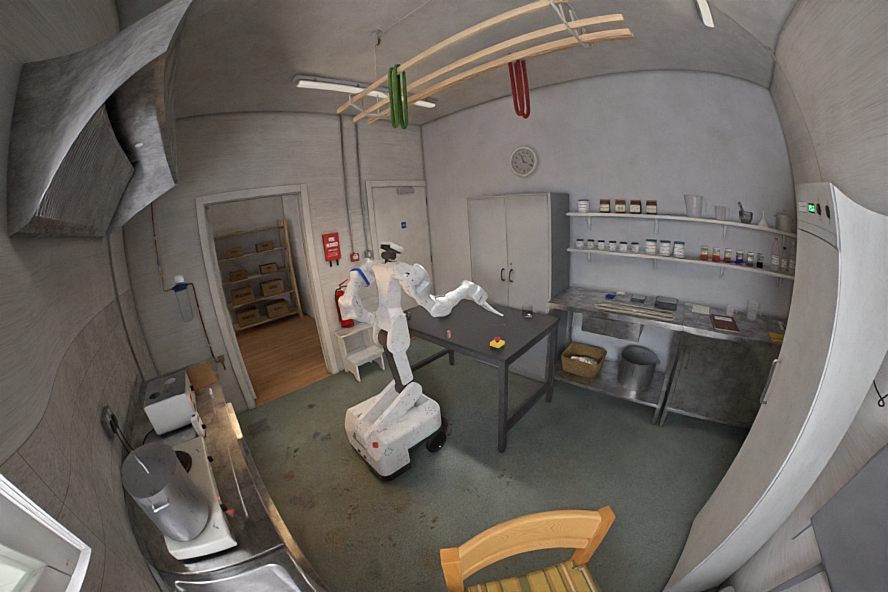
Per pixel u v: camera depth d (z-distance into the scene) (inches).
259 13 33.38
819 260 11.89
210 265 83.81
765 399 27.07
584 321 85.46
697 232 71.80
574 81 84.81
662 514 44.32
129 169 36.56
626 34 25.05
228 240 175.71
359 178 122.84
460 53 69.22
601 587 32.19
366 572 42.71
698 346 62.16
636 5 33.15
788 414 15.71
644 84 68.39
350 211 122.53
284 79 67.80
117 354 38.90
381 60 69.36
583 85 83.20
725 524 19.23
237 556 18.00
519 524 26.34
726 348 55.90
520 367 114.64
